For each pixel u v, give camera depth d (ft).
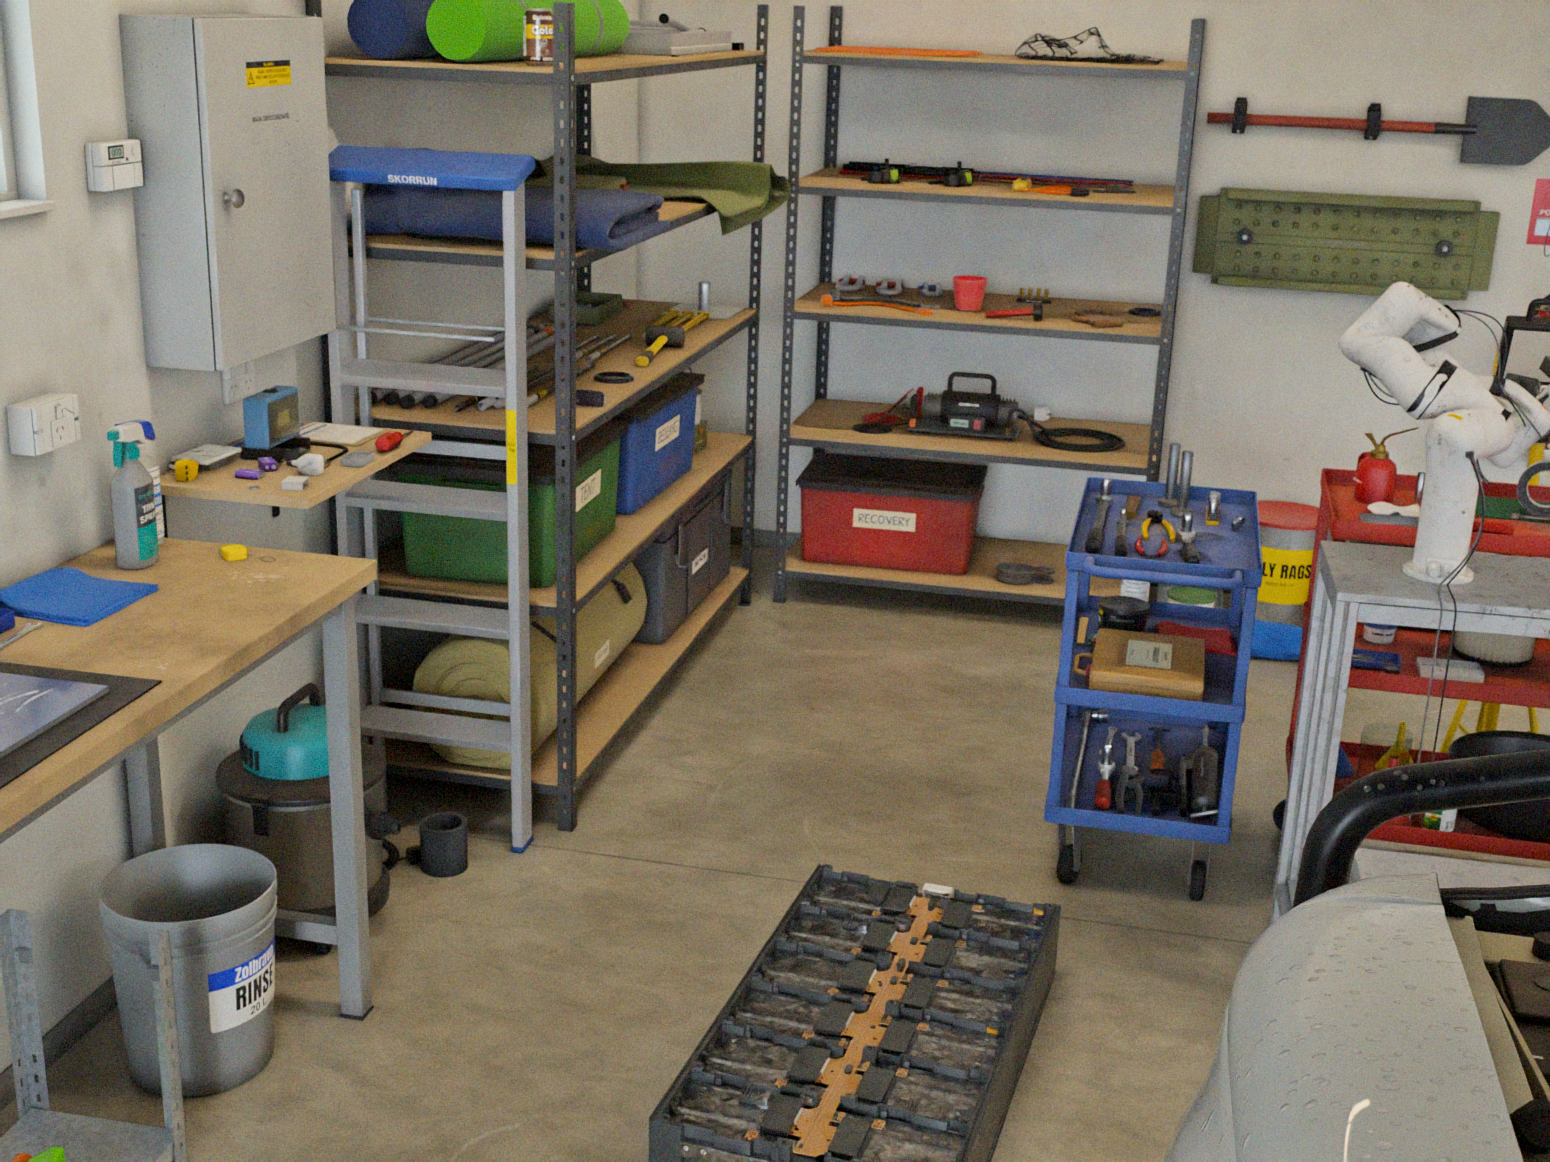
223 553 10.509
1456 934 5.087
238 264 10.933
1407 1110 3.636
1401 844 14.206
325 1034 11.158
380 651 13.657
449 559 13.805
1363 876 11.840
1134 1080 10.967
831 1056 10.337
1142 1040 11.394
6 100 9.725
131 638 9.219
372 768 12.017
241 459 11.662
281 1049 10.986
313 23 11.540
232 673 9.073
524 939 12.347
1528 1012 4.765
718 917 12.729
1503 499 13.264
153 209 10.673
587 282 18.635
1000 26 18.918
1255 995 4.463
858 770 15.223
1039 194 17.655
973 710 16.593
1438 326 11.480
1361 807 5.814
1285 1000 4.291
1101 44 17.138
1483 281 18.445
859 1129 9.581
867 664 17.646
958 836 14.085
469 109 15.426
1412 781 5.813
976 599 19.668
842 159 19.699
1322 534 13.631
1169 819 13.120
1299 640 18.043
